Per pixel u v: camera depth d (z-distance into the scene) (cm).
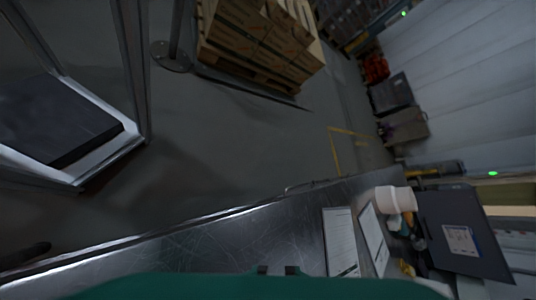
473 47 427.3
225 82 133.5
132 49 33.6
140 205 79.5
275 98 173.6
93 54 83.1
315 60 150.0
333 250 35.0
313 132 217.4
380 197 62.0
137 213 78.0
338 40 369.4
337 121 287.3
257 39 117.4
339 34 352.2
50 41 73.9
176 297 7.2
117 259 14.1
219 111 125.4
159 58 104.1
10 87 49.5
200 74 119.6
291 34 122.9
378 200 62.3
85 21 84.5
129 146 72.9
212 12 98.7
